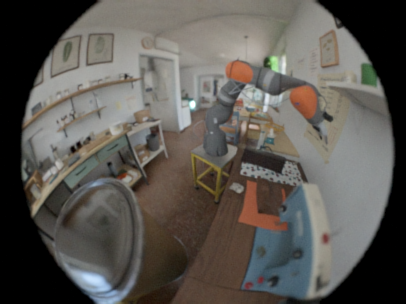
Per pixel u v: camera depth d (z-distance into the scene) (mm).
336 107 277
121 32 537
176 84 2257
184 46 1888
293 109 939
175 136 2843
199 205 1205
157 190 1362
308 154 599
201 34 1315
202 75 4780
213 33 1272
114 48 638
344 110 215
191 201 1250
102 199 275
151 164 1836
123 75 928
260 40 1264
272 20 501
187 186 1452
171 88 2385
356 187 123
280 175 594
